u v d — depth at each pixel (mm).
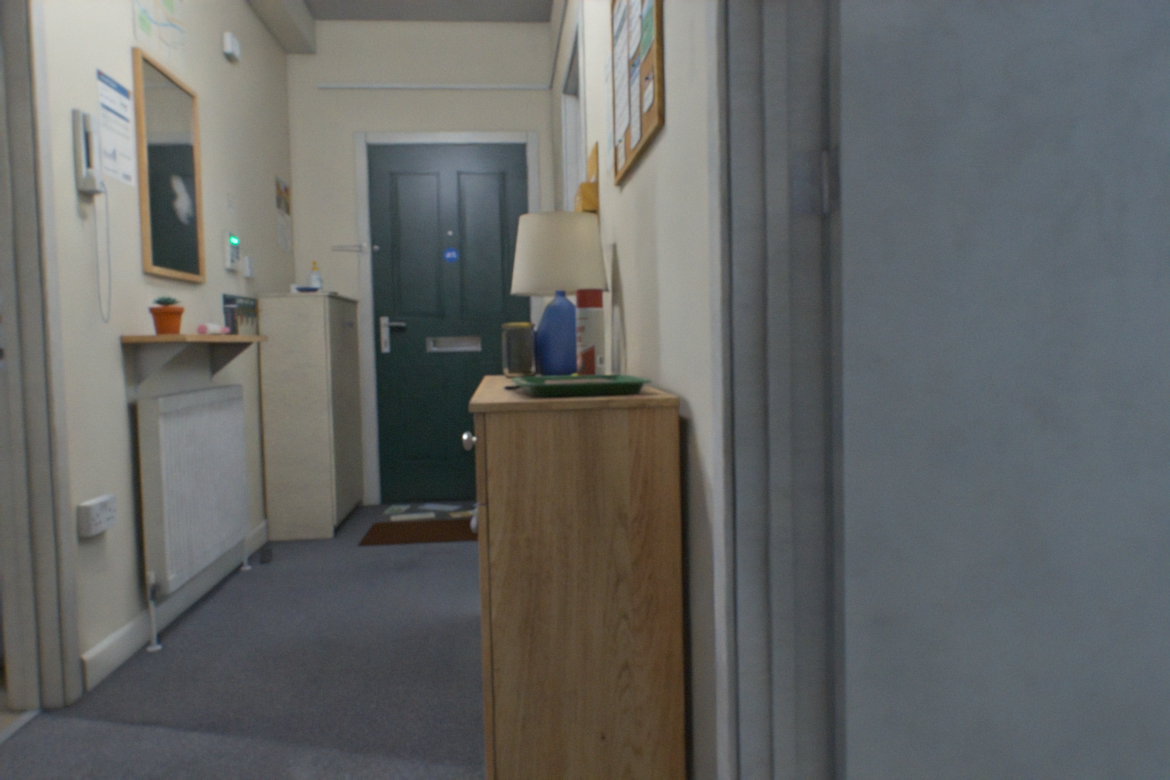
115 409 2431
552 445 1345
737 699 1111
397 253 4613
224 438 3078
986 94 1030
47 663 2097
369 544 3725
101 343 2358
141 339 2473
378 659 2378
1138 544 1063
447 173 4618
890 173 1032
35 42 2038
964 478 1054
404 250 4613
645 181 1708
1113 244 1043
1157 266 1046
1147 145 1038
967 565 1059
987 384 1048
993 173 1035
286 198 4419
